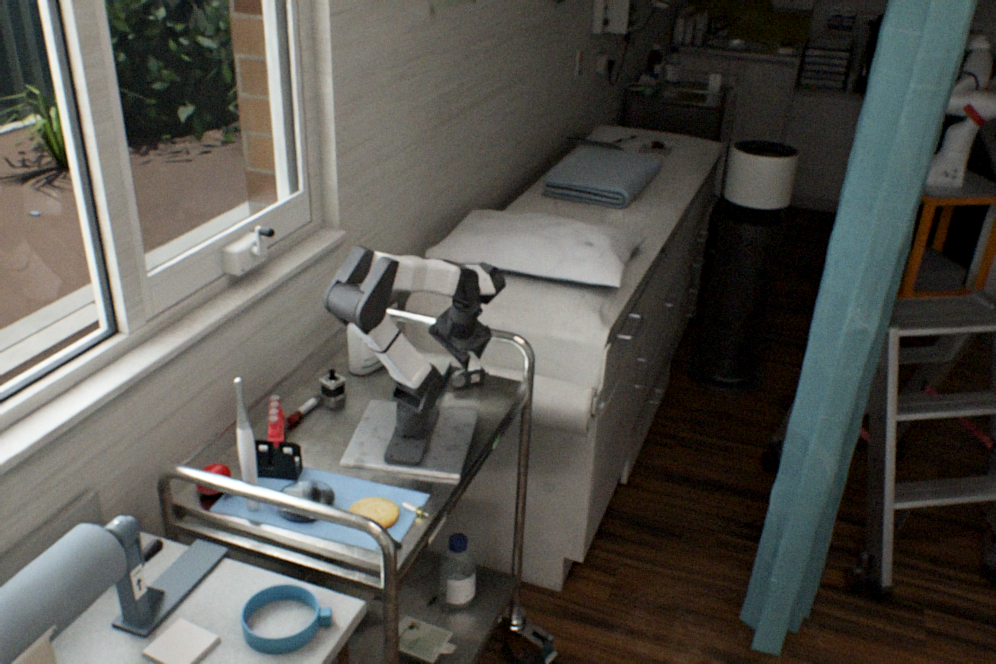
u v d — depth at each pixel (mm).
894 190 1723
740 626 2550
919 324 2569
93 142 1408
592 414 2246
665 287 3043
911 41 1659
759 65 5361
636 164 3117
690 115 4450
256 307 1846
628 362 2636
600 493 2621
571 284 2419
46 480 1396
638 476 3150
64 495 1439
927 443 3402
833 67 5409
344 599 1373
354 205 2152
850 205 1826
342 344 2236
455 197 2742
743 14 5729
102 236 1487
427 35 2339
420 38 2305
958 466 3278
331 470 1688
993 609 2648
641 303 2634
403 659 2017
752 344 3611
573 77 3685
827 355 1945
